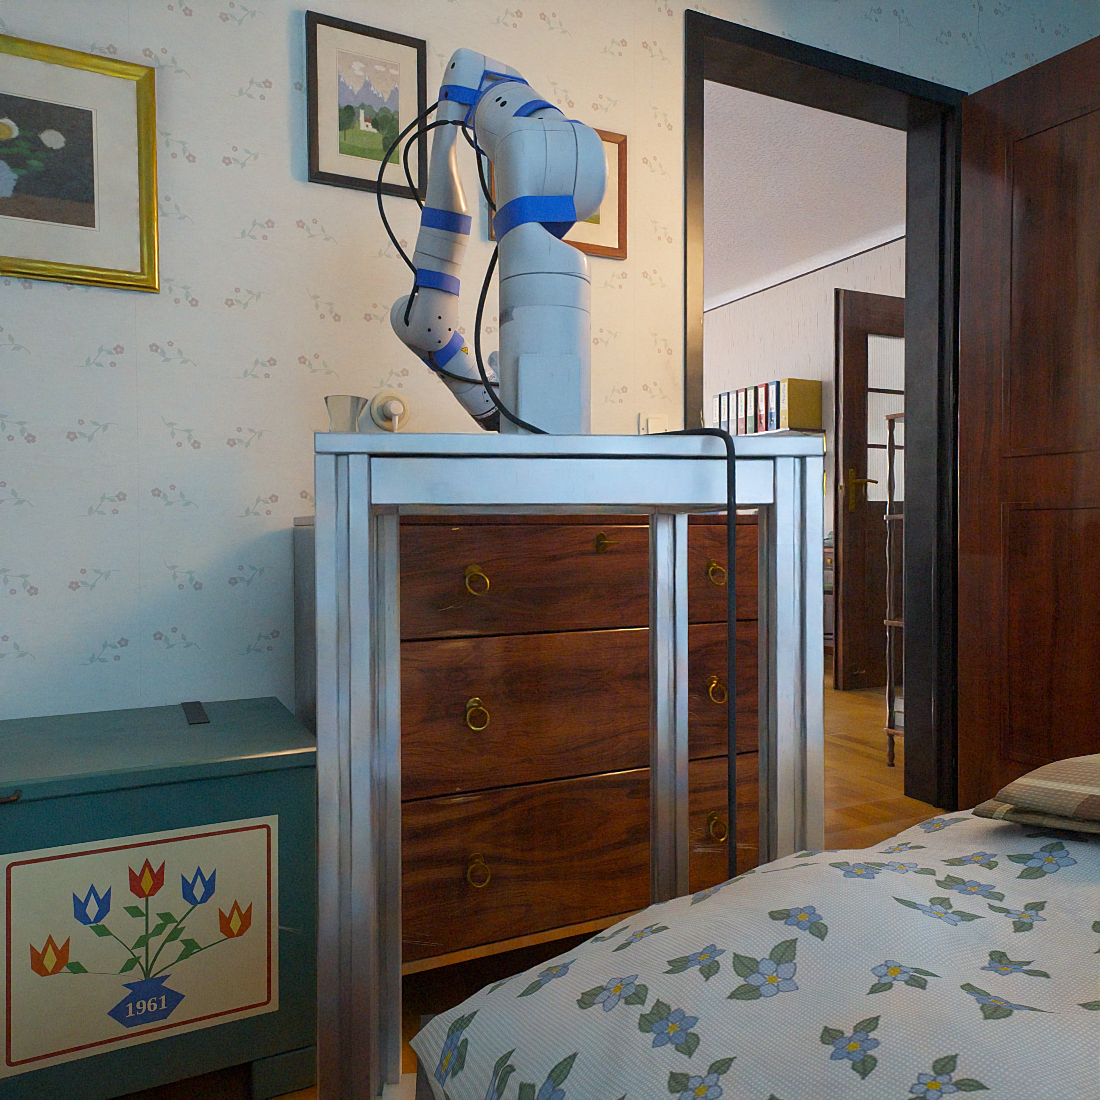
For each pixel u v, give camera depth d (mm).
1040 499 2301
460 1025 411
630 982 365
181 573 1665
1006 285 2368
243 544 1713
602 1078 327
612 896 1553
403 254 1241
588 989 377
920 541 2652
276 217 1733
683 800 1101
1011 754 2372
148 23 1632
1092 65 2191
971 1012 289
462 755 1427
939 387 2580
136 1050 1207
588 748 1529
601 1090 321
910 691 2692
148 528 1640
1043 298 2291
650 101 2103
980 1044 271
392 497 664
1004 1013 287
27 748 1295
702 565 1629
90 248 1582
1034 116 2308
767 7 2249
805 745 705
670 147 2129
